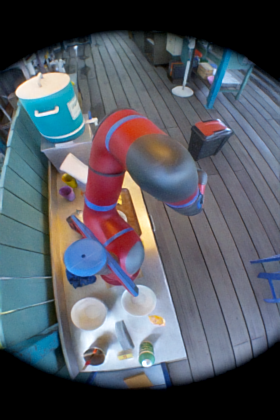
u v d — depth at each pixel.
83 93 2.953
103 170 0.428
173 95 2.854
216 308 1.535
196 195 0.386
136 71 3.268
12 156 0.783
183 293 1.604
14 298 0.578
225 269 1.681
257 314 1.488
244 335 1.416
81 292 0.863
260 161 2.223
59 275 0.862
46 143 0.954
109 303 0.839
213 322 1.485
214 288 1.618
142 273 0.883
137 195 1.085
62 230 1.003
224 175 2.136
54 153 0.979
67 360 0.656
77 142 0.947
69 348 0.715
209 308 1.539
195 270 1.689
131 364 0.717
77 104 0.823
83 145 0.966
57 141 0.926
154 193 0.298
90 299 0.782
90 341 0.765
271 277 1.461
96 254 0.336
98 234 0.598
